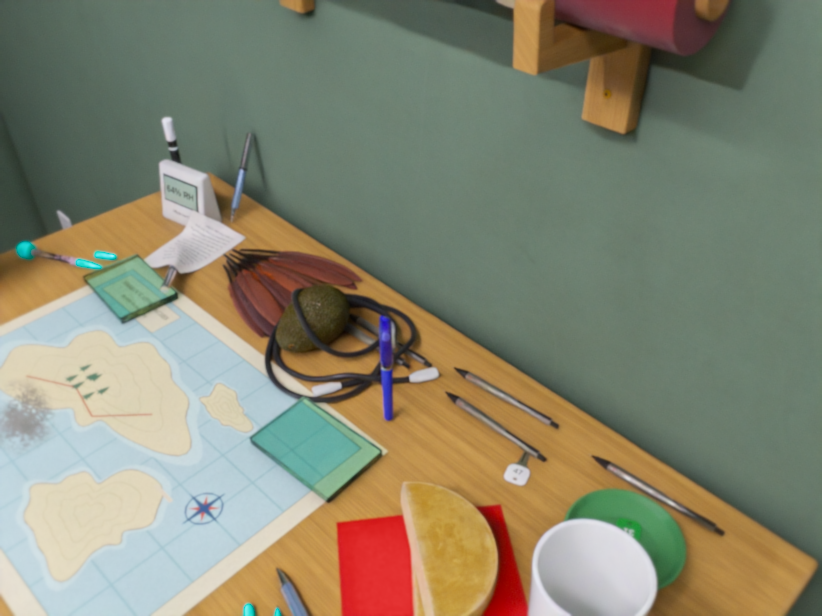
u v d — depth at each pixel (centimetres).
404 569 68.8
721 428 72.8
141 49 128.5
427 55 79.1
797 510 70.7
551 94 69.7
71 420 83.5
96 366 90.1
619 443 80.3
